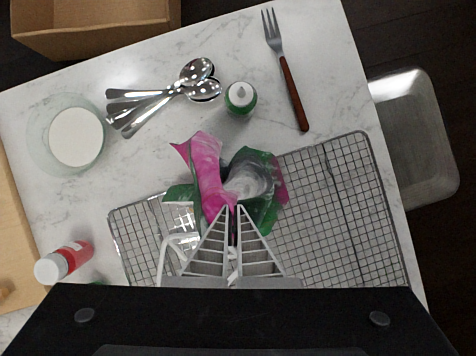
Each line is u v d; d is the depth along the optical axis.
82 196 0.510
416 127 0.763
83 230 0.512
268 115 0.503
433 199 0.777
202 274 0.130
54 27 1.403
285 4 0.497
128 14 1.397
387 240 0.506
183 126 0.505
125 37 1.208
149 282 0.513
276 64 0.500
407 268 0.507
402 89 0.762
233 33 0.499
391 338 0.085
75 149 0.478
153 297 0.101
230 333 0.088
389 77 0.768
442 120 0.769
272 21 0.498
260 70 0.501
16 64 1.418
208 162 0.246
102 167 0.508
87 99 0.505
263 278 0.125
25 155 0.509
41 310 0.094
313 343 0.085
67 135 0.478
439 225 1.416
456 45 1.390
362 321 0.092
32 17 1.240
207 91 0.488
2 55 1.418
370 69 1.399
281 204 0.476
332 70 0.499
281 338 0.086
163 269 0.512
